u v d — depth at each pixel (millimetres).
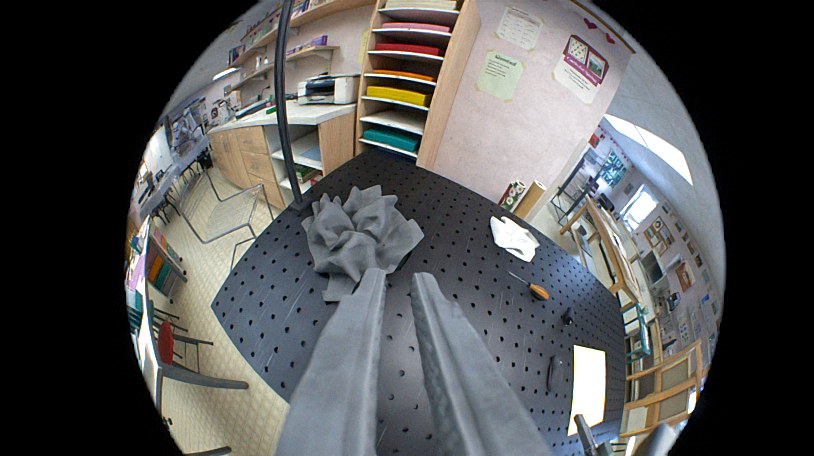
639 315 673
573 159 714
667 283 878
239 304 256
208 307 615
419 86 735
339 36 430
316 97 570
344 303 53
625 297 1743
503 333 395
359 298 57
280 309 293
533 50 336
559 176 845
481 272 480
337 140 684
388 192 559
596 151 2374
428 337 50
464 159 1055
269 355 238
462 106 783
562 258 643
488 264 498
